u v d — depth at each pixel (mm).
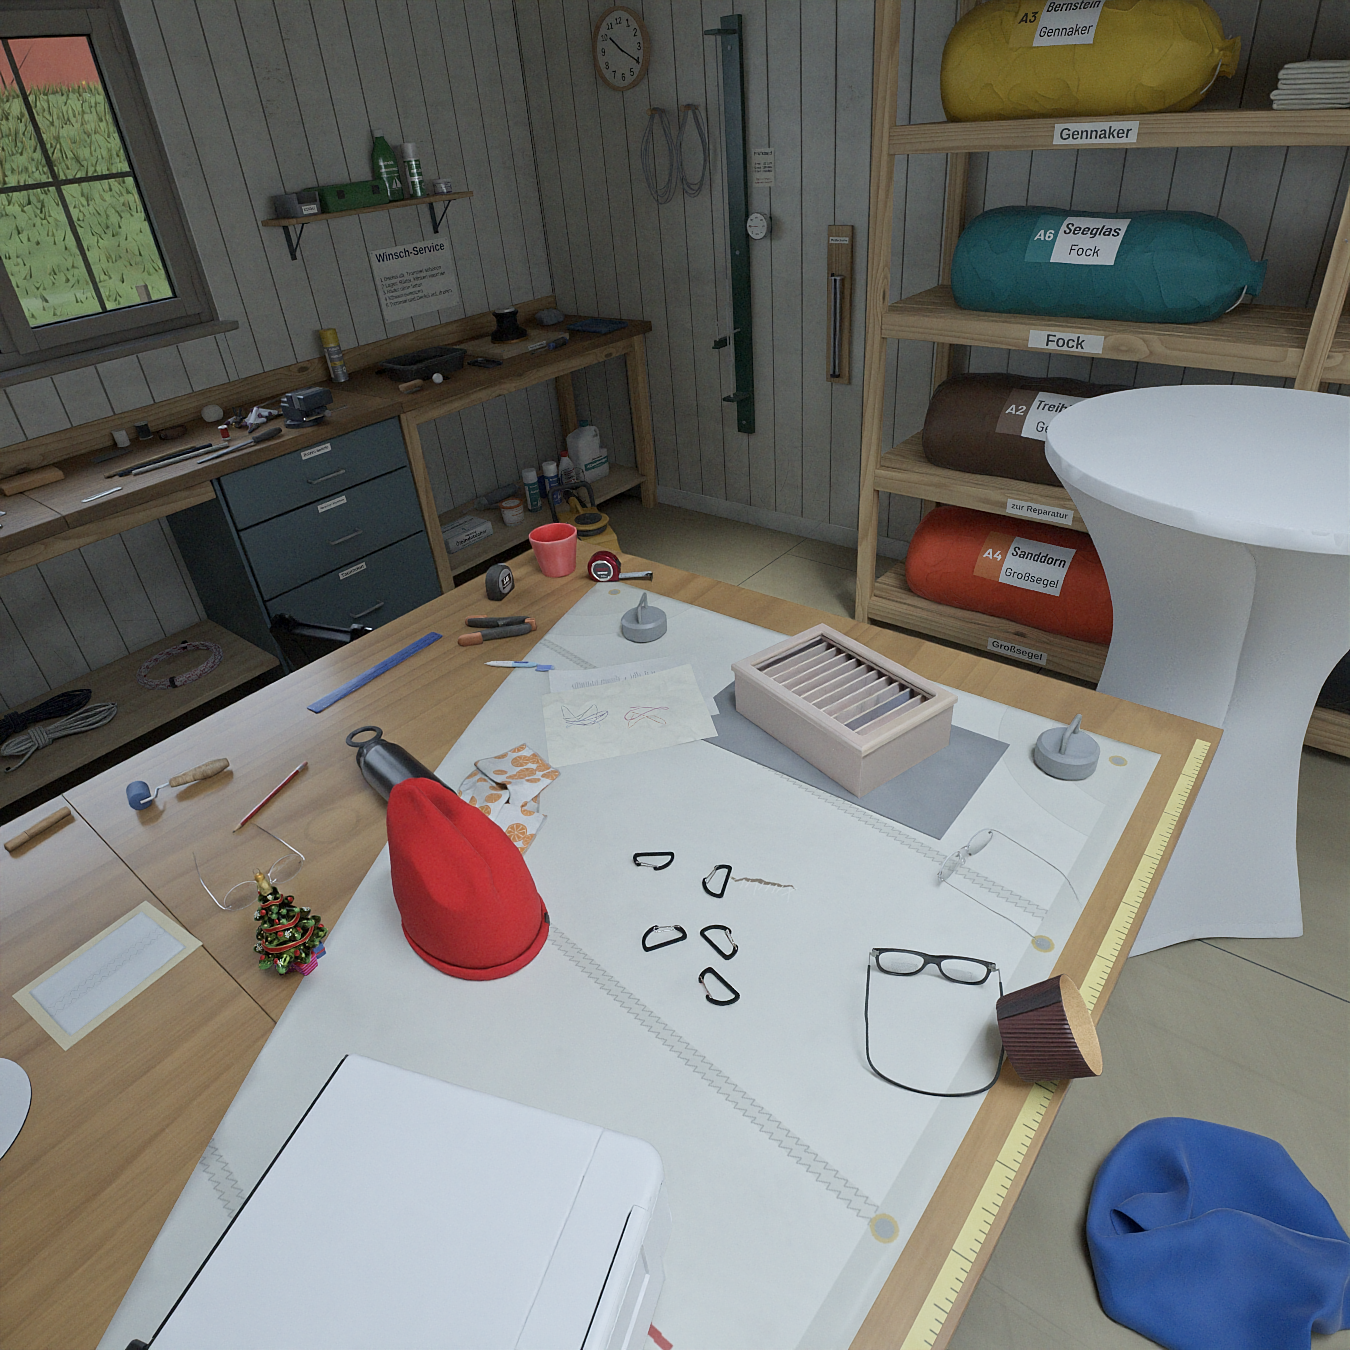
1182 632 1561
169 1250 793
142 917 1162
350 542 3067
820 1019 959
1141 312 2247
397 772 1268
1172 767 1261
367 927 1122
